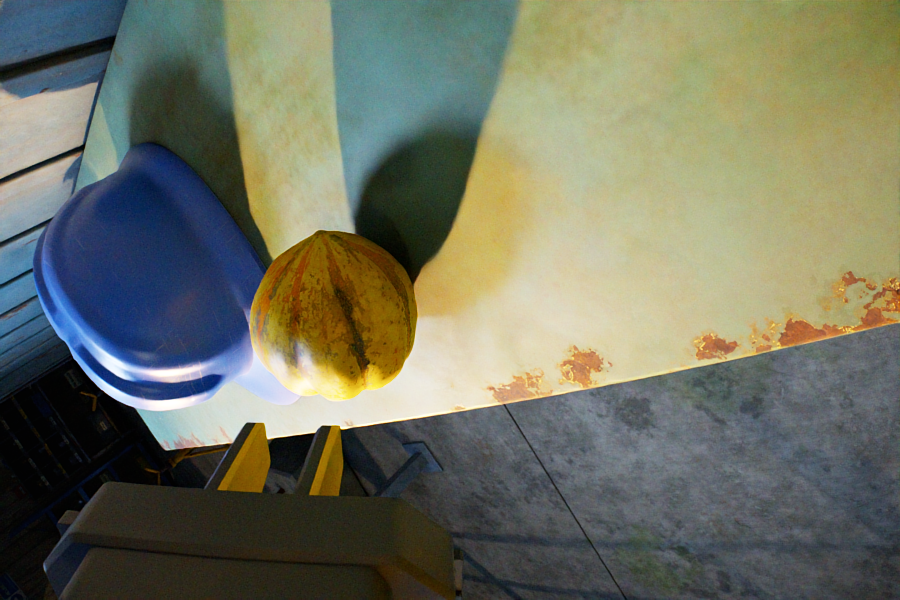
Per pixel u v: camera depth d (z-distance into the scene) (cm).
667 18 18.9
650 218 23.4
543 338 30.3
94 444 642.4
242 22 31.8
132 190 42.3
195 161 42.7
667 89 20.2
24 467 574.3
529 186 26.2
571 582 233.7
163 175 43.4
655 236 23.6
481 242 29.6
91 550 13.1
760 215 20.4
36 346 143.0
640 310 25.9
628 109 21.6
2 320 95.2
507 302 30.6
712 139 20.2
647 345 26.6
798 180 18.9
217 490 15.4
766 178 19.6
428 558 14.6
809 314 21.0
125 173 44.3
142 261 40.0
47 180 59.3
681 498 171.5
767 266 21.2
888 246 17.9
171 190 43.0
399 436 253.2
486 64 24.2
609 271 25.9
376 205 32.8
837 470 133.1
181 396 44.1
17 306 95.9
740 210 20.8
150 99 42.6
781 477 145.0
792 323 21.7
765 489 150.2
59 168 57.2
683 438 159.6
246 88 34.6
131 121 46.4
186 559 13.2
